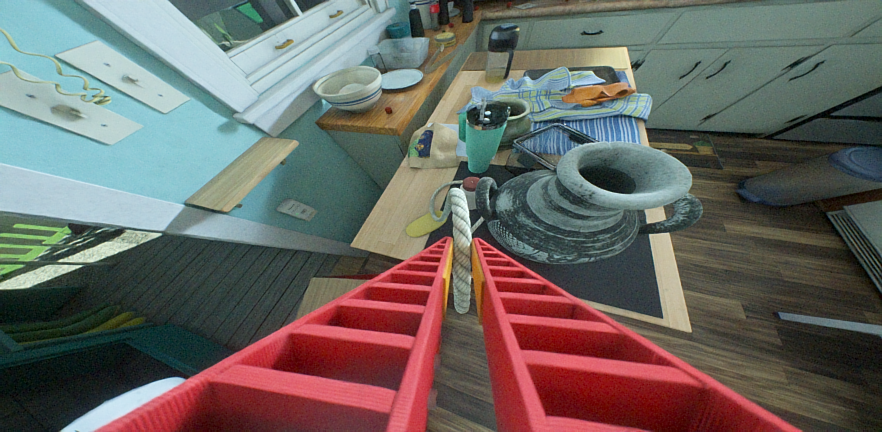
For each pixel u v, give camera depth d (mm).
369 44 783
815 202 1135
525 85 599
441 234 410
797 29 901
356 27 723
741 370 819
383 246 415
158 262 1497
